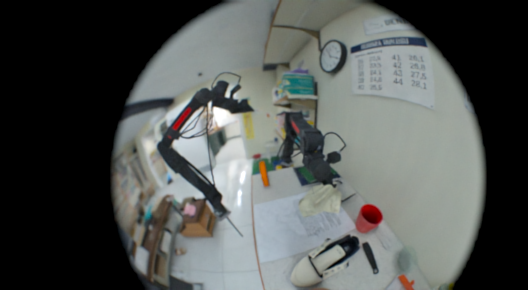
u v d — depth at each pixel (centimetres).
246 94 190.2
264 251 33.8
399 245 27.9
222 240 102.0
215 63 78.8
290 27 25.1
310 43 46.1
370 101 34.2
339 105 54.4
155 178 151.3
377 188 44.1
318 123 84.1
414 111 17.4
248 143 261.1
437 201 14.4
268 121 248.4
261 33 46.3
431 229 15.2
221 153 348.6
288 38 39.8
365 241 34.4
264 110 229.0
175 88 66.1
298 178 68.8
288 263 30.6
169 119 108.2
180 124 18.4
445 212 10.3
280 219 46.1
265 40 64.4
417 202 23.3
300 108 110.4
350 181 63.9
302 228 42.3
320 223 43.9
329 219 45.2
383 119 31.9
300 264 25.5
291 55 75.0
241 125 227.8
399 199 32.1
